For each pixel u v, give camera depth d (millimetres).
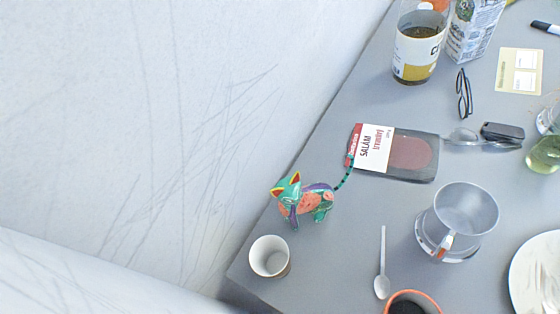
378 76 808
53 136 270
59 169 284
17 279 184
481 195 487
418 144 665
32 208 276
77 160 295
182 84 372
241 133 516
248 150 554
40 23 236
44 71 248
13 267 197
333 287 560
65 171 289
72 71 265
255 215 670
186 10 341
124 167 343
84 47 266
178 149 404
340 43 742
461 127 679
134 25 297
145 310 273
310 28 592
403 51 695
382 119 733
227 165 513
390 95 766
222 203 541
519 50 758
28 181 266
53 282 210
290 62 572
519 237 543
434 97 736
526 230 546
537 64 725
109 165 326
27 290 178
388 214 610
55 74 255
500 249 538
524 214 561
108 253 365
